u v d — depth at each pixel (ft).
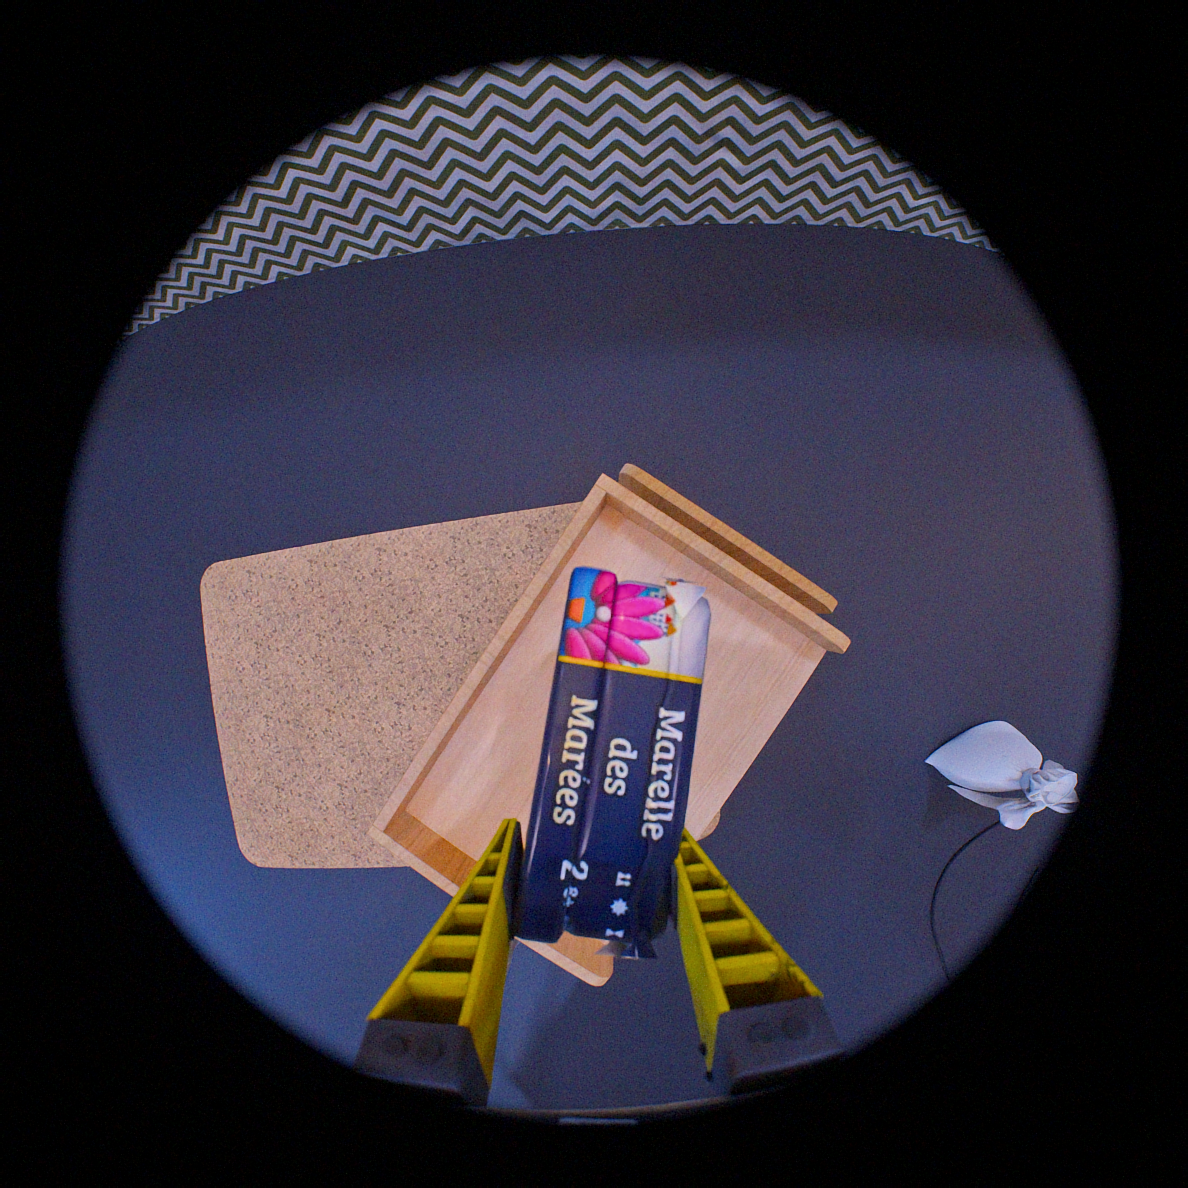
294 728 1.502
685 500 1.163
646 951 0.343
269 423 1.550
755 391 1.462
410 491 1.513
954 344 1.429
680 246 1.489
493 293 1.518
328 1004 1.482
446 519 1.504
